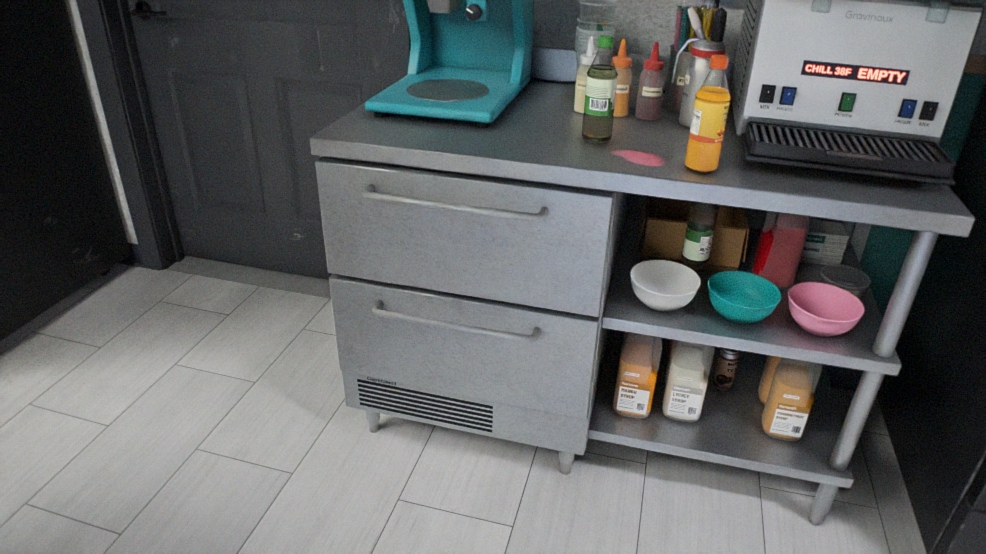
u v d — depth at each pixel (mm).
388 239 1502
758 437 1653
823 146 1266
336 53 2166
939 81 1253
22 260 2191
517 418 1677
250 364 2181
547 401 1606
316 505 1692
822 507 1621
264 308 2468
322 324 2388
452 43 1810
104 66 2288
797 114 1353
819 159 1247
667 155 1380
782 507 1710
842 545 1607
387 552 1576
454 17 1775
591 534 1633
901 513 1692
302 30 2158
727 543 1613
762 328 1473
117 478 1745
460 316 1552
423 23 1744
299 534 1613
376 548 1585
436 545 1597
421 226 1463
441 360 1632
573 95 1758
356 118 1553
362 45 2129
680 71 1594
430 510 1688
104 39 2235
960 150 1715
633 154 1378
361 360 1703
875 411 2035
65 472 1755
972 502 1382
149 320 2383
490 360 1592
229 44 2251
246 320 2399
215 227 2658
